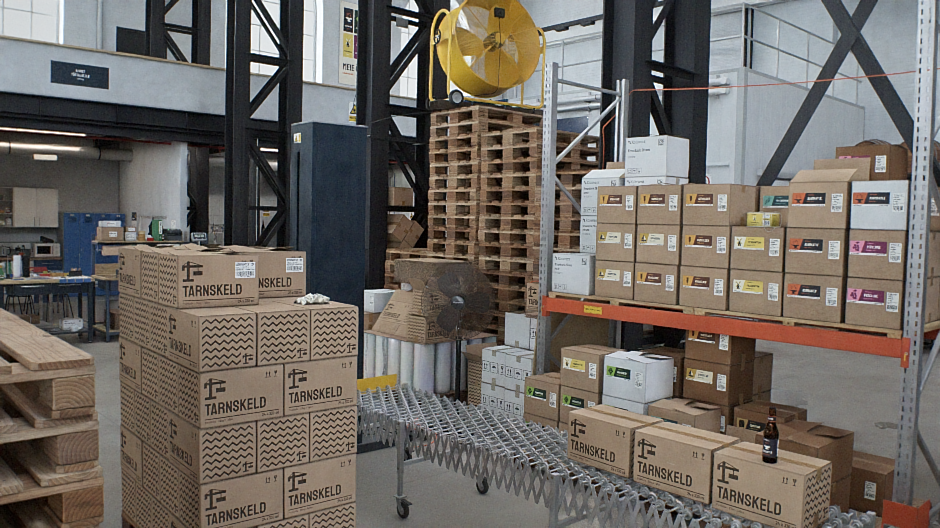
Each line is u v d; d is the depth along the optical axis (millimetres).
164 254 3517
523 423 4541
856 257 4061
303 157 5493
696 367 4907
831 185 4154
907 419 3863
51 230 15144
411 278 7165
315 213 5437
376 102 9210
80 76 12110
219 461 3282
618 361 4919
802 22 17153
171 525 3522
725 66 18614
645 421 3662
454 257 8294
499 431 4431
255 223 14340
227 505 3316
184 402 3352
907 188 3864
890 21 15972
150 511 3772
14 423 1750
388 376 5525
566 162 7800
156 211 14385
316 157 5415
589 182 5831
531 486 3782
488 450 4008
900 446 3946
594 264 5466
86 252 15155
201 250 3855
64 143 15213
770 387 5262
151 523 3765
